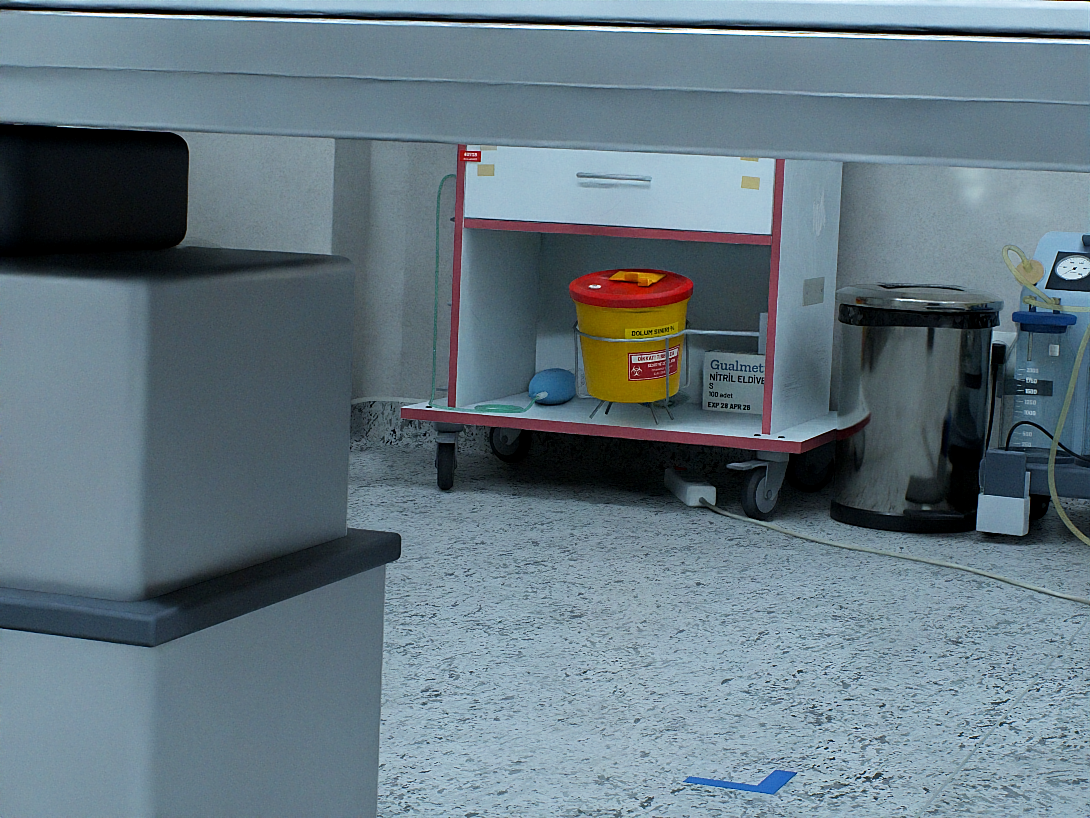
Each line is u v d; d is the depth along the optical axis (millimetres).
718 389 4817
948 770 2724
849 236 4926
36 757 1321
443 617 3455
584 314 4468
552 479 4877
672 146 1066
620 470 5051
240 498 1418
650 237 4508
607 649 3287
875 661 3284
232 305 1390
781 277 4444
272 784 1441
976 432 4421
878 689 3116
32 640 1316
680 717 2919
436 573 3793
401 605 3528
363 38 1079
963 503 4417
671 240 4930
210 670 1357
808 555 4107
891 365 4374
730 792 2593
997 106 1015
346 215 5123
